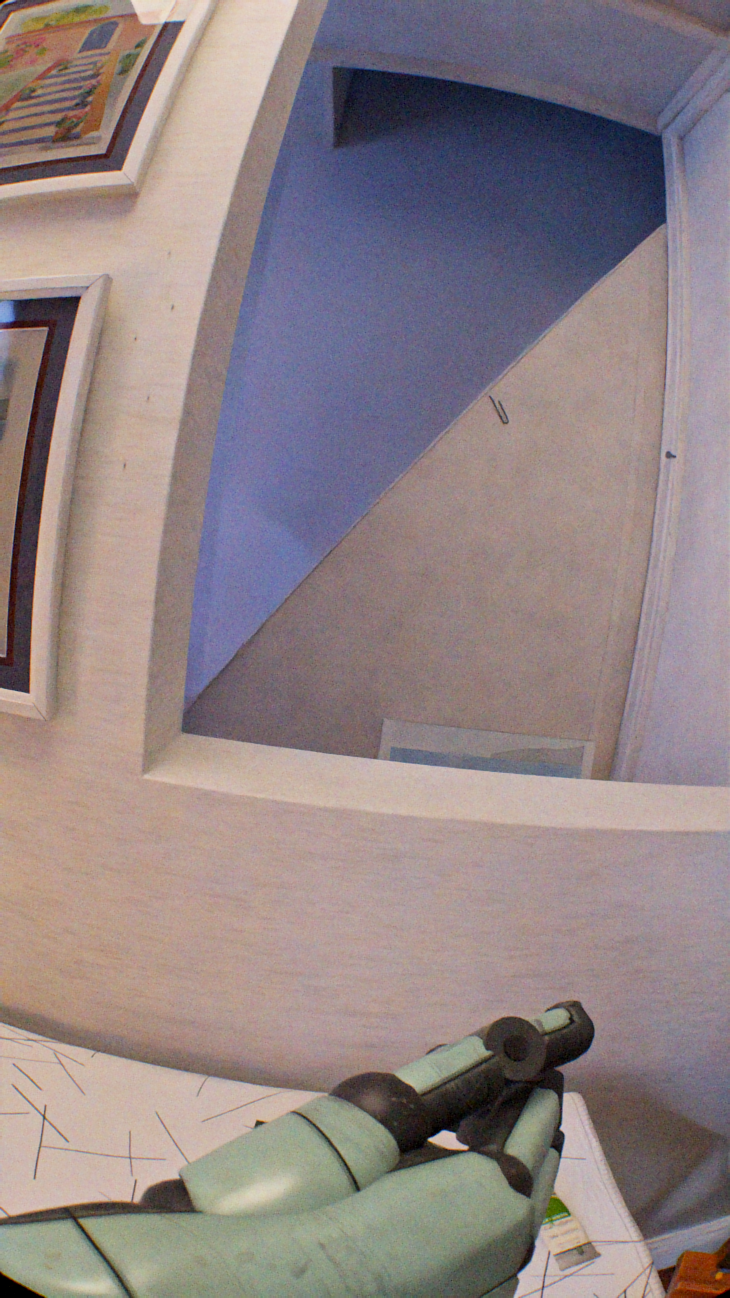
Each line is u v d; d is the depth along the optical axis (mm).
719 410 1186
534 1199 102
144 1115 451
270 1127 93
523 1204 84
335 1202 77
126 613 536
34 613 512
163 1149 414
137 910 572
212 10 437
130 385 510
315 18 551
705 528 1238
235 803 562
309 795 580
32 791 552
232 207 503
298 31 501
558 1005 142
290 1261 62
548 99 1290
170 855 566
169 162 480
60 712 544
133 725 548
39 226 480
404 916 584
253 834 566
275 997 591
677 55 977
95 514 523
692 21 804
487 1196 83
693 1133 668
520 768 1476
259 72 468
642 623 1457
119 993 585
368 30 1134
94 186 461
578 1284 289
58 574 514
